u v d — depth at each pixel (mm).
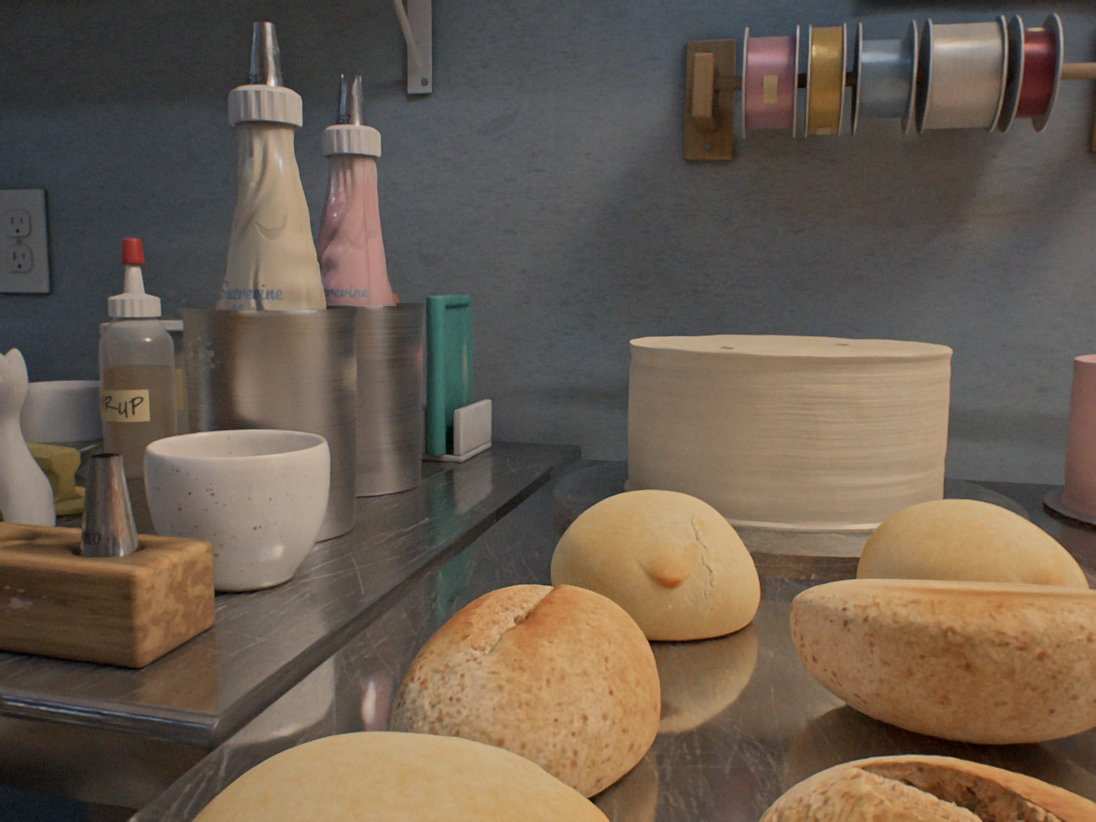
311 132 956
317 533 479
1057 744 312
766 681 362
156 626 372
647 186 881
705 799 278
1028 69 706
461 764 192
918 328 839
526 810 185
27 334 1072
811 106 748
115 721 333
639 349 599
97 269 1038
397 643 397
